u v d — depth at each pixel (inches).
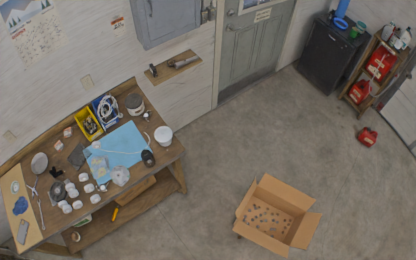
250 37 80.77
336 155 92.32
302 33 102.33
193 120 99.27
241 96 106.13
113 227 67.49
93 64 49.51
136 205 71.74
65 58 42.97
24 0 26.98
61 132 54.69
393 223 75.18
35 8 29.93
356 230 75.51
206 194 83.96
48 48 38.13
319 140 95.84
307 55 103.03
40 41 35.63
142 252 72.29
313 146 94.36
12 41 30.57
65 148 52.46
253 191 72.90
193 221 78.87
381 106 100.69
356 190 84.15
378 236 73.10
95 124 55.18
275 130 97.81
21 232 39.75
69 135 53.78
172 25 49.92
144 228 76.76
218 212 80.71
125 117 57.37
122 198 67.07
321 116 102.13
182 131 96.57
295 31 96.87
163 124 56.60
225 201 82.78
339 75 92.84
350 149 93.81
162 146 53.73
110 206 70.95
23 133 46.71
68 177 48.75
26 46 33.84
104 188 47.45
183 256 72.41
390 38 70.91
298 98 106.77
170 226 77.65
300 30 98.96
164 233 76.27
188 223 78.45
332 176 87.56
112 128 55.72
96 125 55.24
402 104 87.79
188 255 72.66
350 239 73.86
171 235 76.03
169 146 53.78
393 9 68.99
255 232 65.43
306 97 107.30
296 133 97.32
